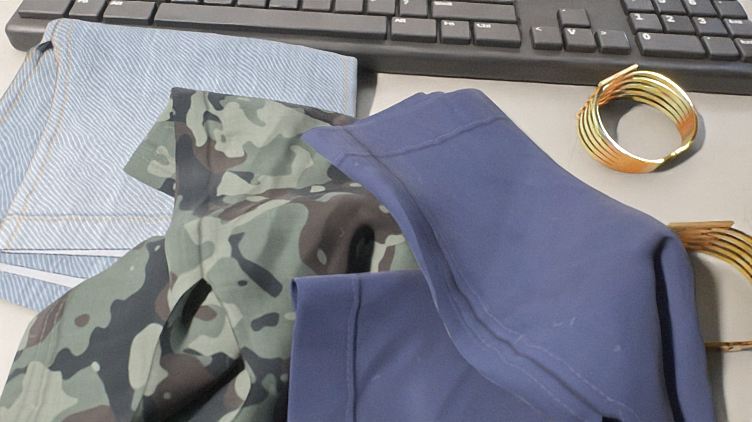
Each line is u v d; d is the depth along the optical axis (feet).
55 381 0.713
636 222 0.745
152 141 0.918
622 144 1.042
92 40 1.019
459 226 0.837
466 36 1.097
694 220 0.942
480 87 1.120
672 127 1.075
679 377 0.698
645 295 0.673
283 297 0.708
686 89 1.128
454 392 0.706
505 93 1.113
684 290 0.724
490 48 1.104
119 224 0.848
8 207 0.868
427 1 1.166
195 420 0.658
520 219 0.873
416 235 0.744
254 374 0.623
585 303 0.678
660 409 0.629
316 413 0.652
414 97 0.997
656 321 0.671
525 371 0.649
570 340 0.654
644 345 0.648
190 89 0.929
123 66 1.014
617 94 1.084
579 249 0.773
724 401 0.759
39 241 0.825
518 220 0.872
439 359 0.725
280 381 0.636
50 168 0.904
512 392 0.652
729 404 0.757
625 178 0.992
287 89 1.018
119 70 1.012
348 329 0.693
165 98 1.003
